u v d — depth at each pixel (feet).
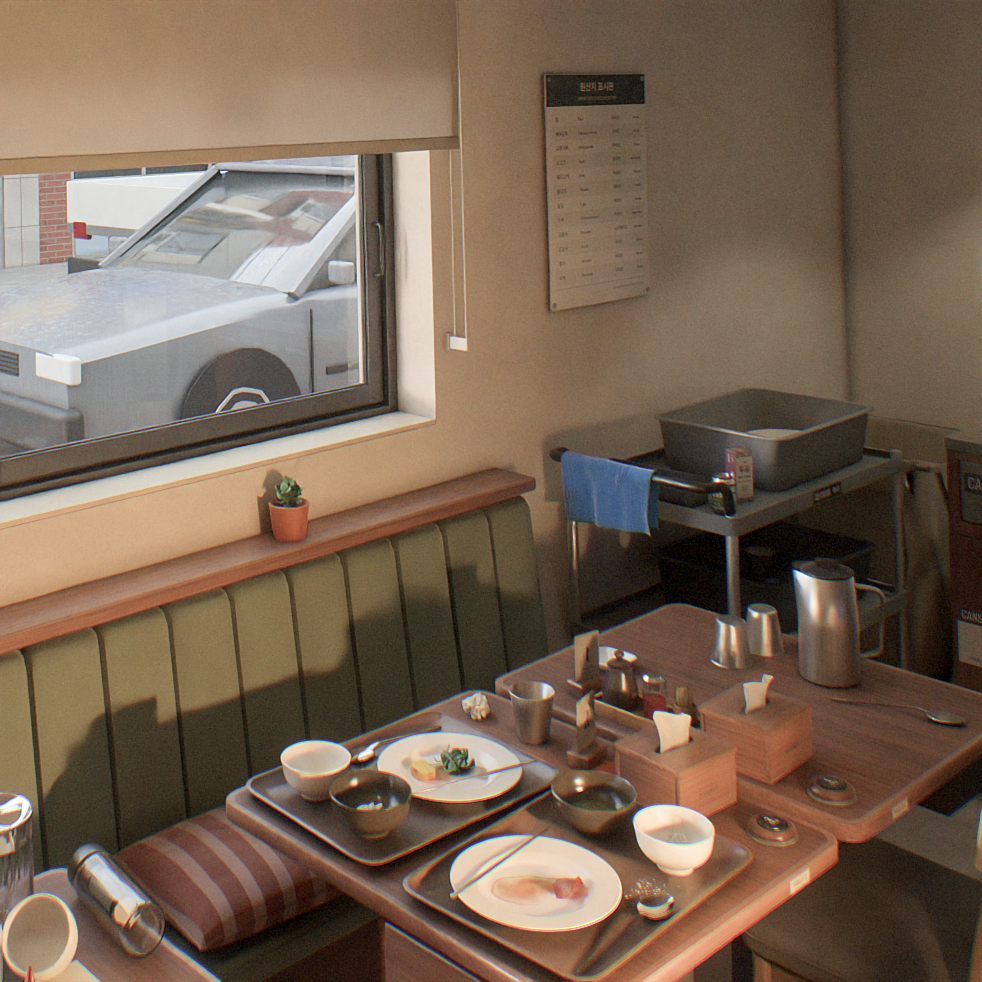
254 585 8.909
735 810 6.813
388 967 6.104
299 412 10.238
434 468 10.498
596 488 10.524
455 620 9.970
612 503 10.414
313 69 9.550
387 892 6.176
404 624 9.673
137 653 8.272
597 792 6.808
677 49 12.704
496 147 11.062
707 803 6.775
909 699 8.002
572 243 11.566
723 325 13.049
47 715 7.836
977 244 13.500
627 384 12.070
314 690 9.041
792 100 13.962
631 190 12.112
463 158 10.809
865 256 14.357
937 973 6.939
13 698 7.720
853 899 7.578
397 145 10.036
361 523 9.552
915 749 7.398
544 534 11.296
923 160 13.897
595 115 11.818
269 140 9.279
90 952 5.787
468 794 6.888
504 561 10.340
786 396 12.361
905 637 11.606
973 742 7.463
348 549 9.491
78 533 8.484
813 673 8.232
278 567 8.952
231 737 8.570
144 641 8.318
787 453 10.865
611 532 11.862
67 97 8.288
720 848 6.425
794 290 13.878
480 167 10.933
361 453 10.019
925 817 11.243
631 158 12.126
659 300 12.409
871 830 6.705
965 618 11.650
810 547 12.111
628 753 6.895
